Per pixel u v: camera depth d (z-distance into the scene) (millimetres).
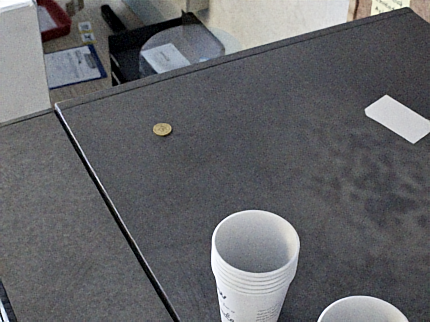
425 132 981
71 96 2533
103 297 776
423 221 861
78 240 835
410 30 1173
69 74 2622
